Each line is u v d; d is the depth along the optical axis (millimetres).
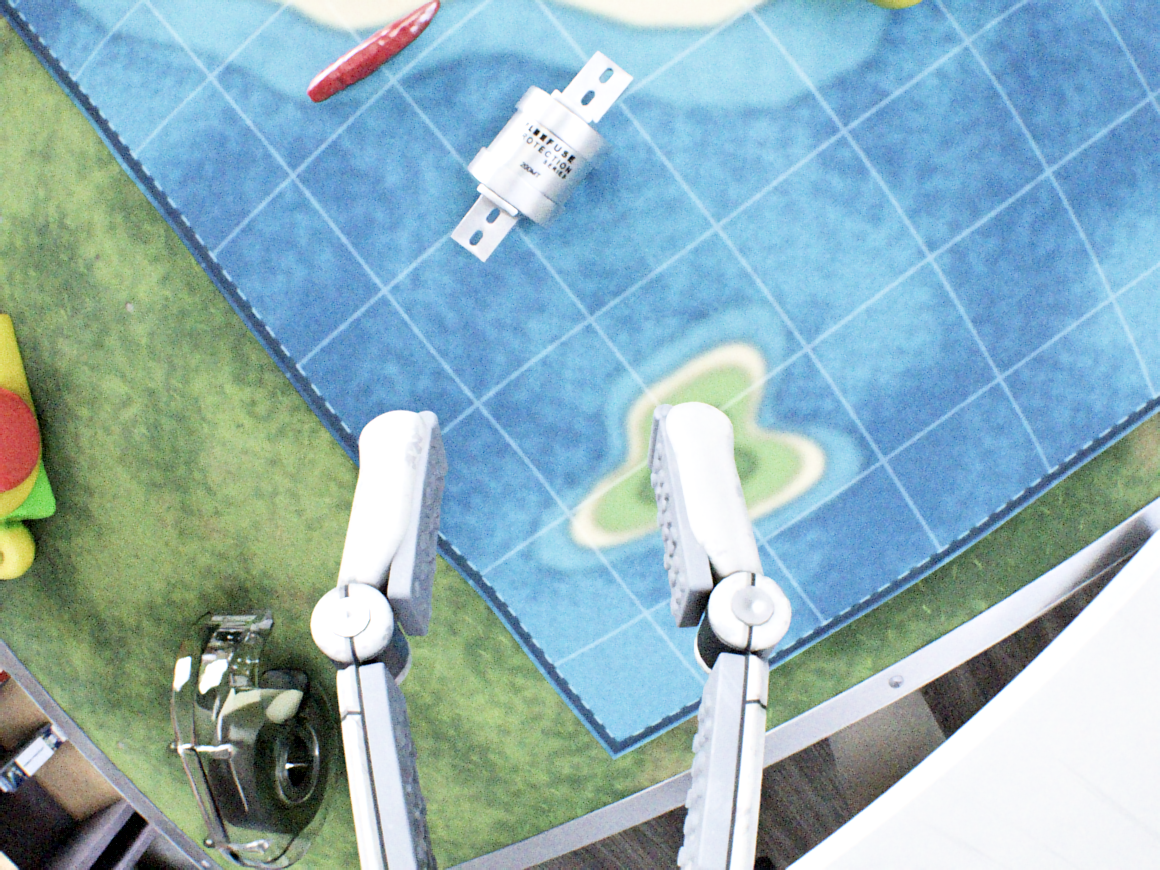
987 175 187
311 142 208
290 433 243
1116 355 199
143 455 253
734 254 206
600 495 235
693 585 101
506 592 249
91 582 278
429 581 112
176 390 243
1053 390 206
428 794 292
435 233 214
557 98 172
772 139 194
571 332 219
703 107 193
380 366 228
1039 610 233
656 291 213
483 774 284
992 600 235
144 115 206
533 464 234
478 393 227
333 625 96
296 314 225
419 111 202
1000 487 217
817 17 180
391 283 220
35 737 1323
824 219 200
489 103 199
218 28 197
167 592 273
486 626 260
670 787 275
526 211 184
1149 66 169
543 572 245
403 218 213
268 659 278
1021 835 244
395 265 218
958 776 237
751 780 84
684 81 191
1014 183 187
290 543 258
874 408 216
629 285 213
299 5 193
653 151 199
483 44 193
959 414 213
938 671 246
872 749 567
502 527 241
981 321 203
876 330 208
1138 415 203
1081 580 228
